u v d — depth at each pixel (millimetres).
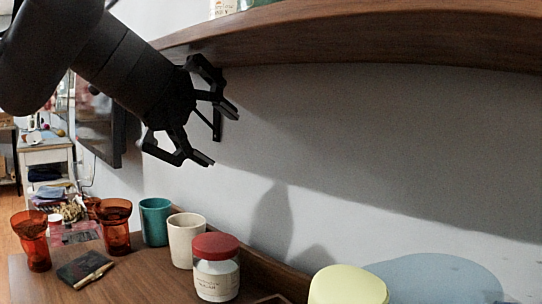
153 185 907
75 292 422
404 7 152
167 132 377
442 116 336
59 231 890
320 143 471
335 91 443
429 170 354
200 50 362
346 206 446
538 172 247
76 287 425
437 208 348
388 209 398
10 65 167
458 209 327
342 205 451
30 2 144
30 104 201
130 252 608
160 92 314
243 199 608
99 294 437
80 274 461
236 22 252
